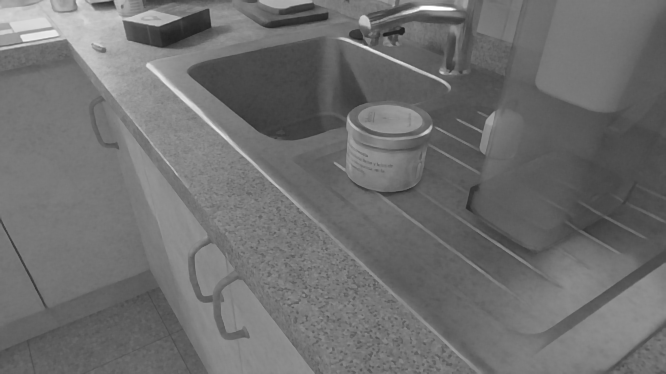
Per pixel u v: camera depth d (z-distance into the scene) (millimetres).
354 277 442
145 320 1568
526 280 439
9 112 1073
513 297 423
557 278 441
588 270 448
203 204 536
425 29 932
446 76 813
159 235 1120
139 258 1491
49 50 1014
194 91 777
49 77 1078
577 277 441
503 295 425
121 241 1421
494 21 822
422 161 545
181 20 981
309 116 1075
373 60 930
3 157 1117
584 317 397
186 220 812
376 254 462
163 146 642
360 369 364
